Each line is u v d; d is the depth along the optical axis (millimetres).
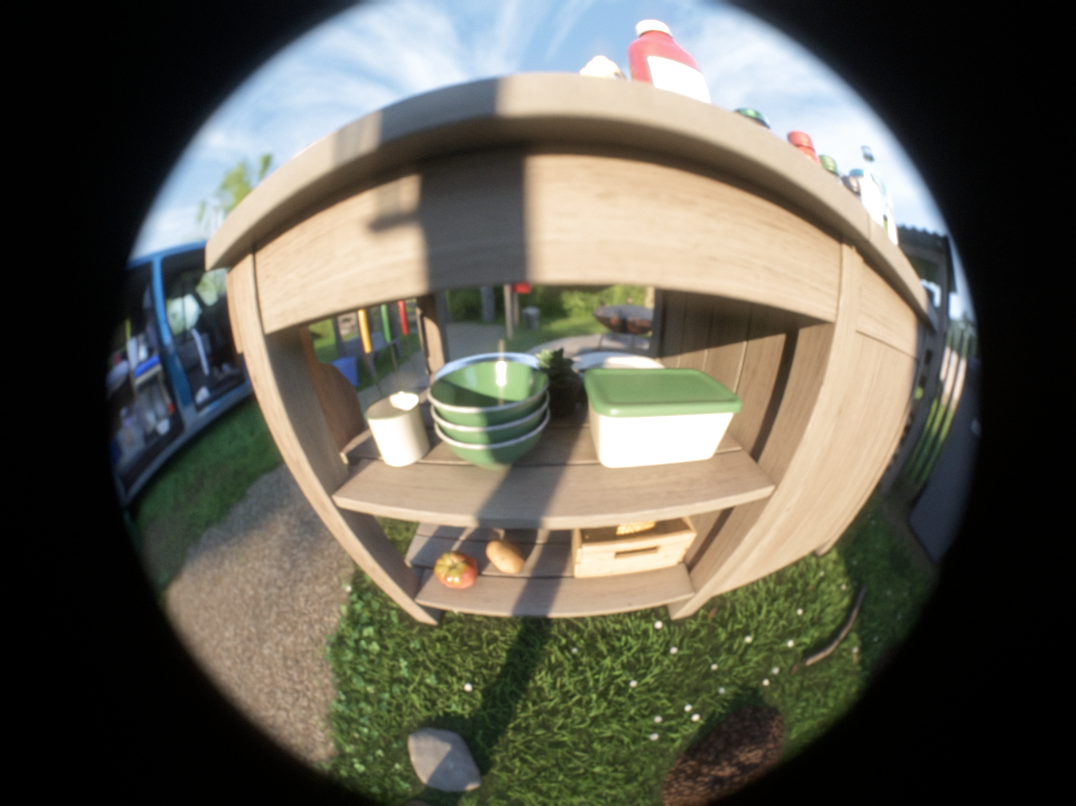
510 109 78
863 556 318
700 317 458
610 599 414
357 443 369
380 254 141
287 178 75
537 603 416
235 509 583
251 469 866
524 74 65
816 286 138
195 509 418
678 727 175
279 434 207
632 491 279
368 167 99
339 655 296
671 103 69
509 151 115
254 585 341
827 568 378
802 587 382
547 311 5013
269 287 140
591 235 140
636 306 2150
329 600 438
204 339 909
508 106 77
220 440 938
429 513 254
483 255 146
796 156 65
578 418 437
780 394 259
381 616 449
